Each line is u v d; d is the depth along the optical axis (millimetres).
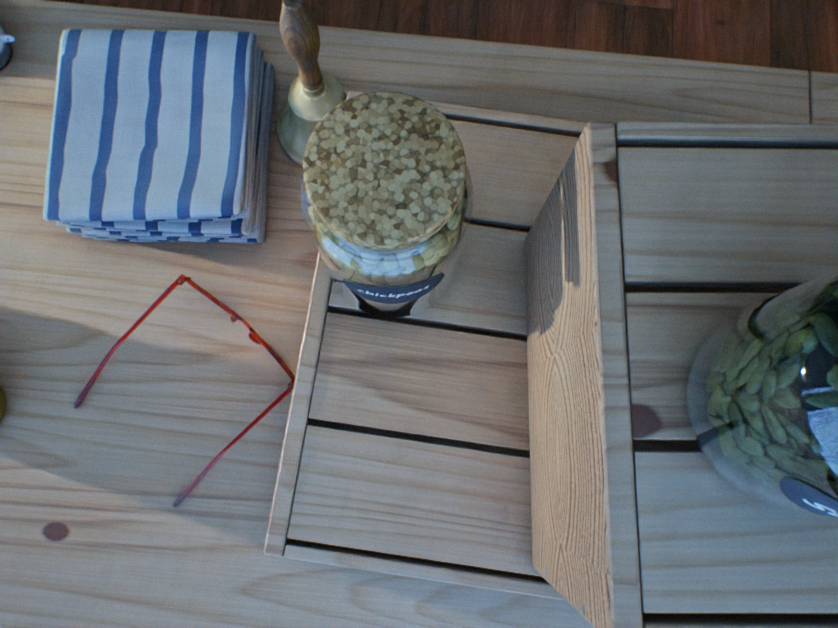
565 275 293
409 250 289
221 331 524
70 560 489
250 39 507
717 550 229
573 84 570
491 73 571
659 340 243
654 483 233
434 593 488
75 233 538
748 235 251
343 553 369
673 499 232
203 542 493
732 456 210
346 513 374
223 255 536
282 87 565
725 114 567
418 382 389
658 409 238
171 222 494
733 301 246
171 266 534
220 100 499
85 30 507
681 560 228
